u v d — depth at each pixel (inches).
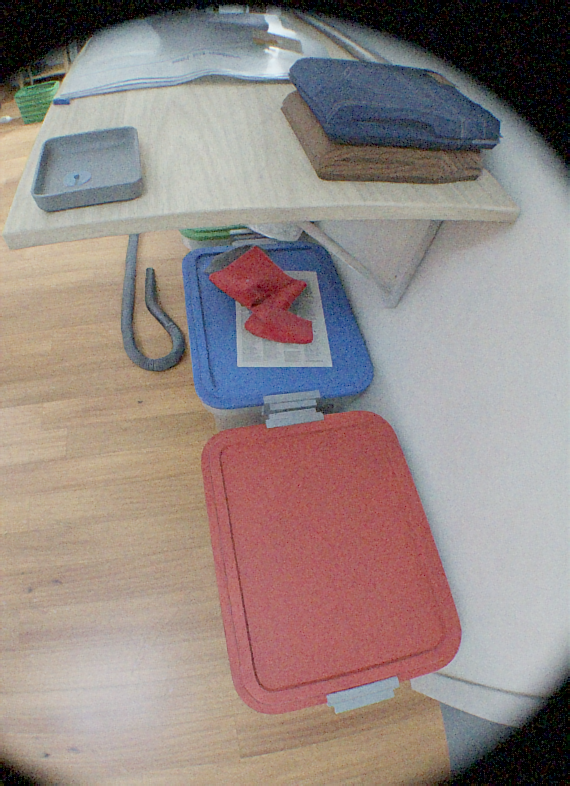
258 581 23.48
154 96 18.30
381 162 14.06
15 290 49.91
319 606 22.91
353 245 33.52
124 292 48.26
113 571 34.35
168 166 14.75
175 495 37.86
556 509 15.70
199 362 30.61
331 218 14.54
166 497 37.74
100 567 34.45
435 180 14.80
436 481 25.65
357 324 35.23
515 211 14.95
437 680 26.22
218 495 25.58
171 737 28.35
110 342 46.21
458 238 19.96
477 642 21.98
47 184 13.75
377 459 27.55
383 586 23.54
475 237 18.62
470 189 15.22
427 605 23.03
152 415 41.85
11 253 53.45
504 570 19.44
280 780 27.01
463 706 22.70
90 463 39.04
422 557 24.28
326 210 14.16
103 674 30.33
